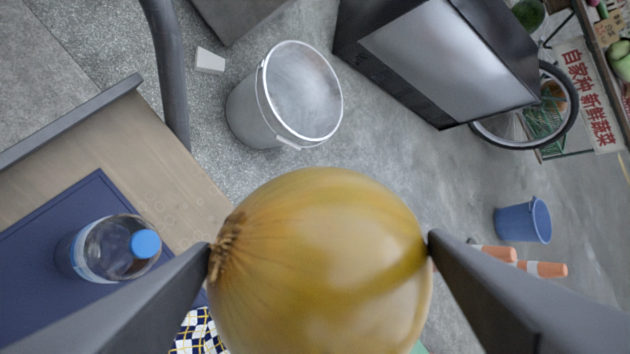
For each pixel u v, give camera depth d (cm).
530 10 239.2
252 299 11.2
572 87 204.0
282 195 12.3
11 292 34.6
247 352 11.7
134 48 114.9
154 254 25.9
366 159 176.1
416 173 200.4
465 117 204.4
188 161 47.8
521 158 297.4
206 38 131.7
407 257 11.8
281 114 146.2
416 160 202.5
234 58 137.9
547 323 6.8
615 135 219.4
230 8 120.6
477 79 174.6
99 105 39.5
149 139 45.1
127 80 41.8
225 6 121.1
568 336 6.3
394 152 191.0
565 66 210.4
